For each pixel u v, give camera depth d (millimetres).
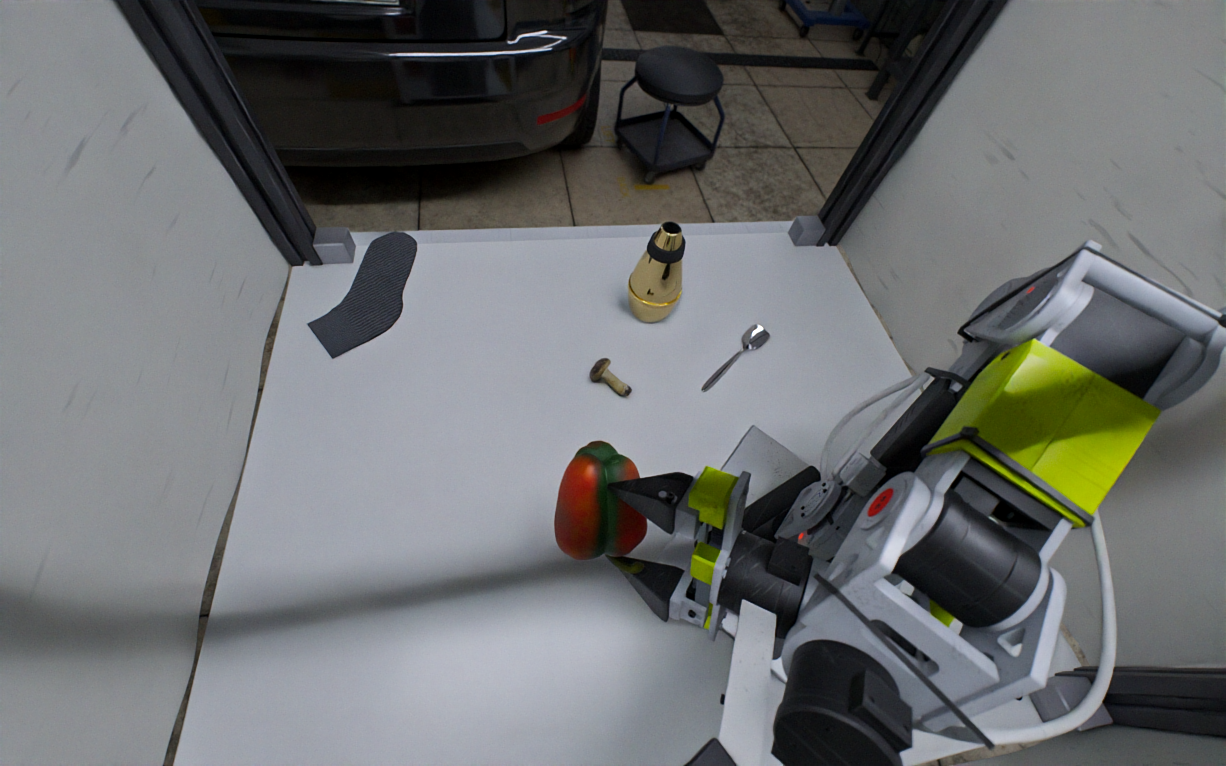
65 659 293
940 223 594
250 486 477
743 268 729
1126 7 402
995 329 294
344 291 620
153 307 391
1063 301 249
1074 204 450
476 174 1939
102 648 318
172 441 396
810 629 255
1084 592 472
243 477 481
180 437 405
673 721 414
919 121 599
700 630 454
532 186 1939
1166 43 382
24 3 308
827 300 713
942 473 247
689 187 2055
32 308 292
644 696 421
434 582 450
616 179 2027
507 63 1244
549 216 1854
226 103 451
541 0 1188
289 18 1073
